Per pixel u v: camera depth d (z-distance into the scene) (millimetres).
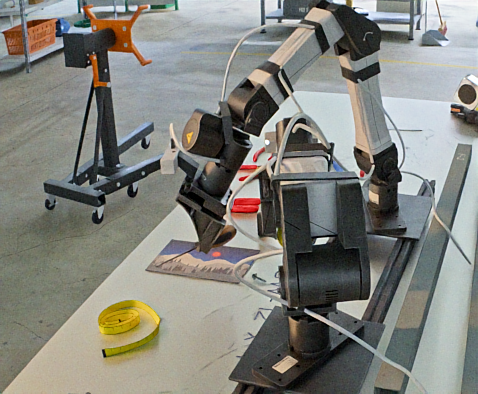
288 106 2236
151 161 3592
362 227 730
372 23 1220
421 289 1188
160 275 1288
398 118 2137
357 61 1247
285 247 712
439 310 1205
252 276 1277
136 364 1044
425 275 1230
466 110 2114
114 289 1237
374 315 1134
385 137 1358
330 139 1960
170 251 1366
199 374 1032
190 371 1037
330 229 768
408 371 984
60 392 969
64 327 1120
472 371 990
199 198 1180
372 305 1160
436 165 1799
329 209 762
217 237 1193
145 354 1069
